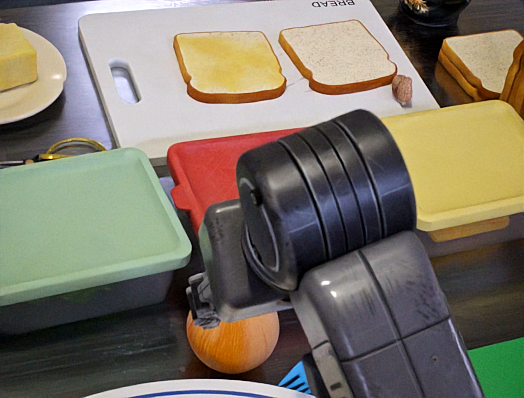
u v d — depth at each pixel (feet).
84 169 3.449
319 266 1.783
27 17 4.337
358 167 1.777
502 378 3.282
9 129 3.857
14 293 3.038
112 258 3.204
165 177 3.783
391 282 1.764
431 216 3.464
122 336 3.270
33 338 3.223
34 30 4.282
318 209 1.760
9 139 3.820
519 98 4.038
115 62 4.171
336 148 1.791
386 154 1.789
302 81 4.194
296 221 1.750
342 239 1.781
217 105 4.029
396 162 1.787
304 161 1.779
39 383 3.112
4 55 3.887
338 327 1.739
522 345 3.385
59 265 3.159
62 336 3.242
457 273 3.630
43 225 3.262
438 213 3.478
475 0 4.838
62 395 3.093
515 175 3.697
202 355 3.112
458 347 1.758
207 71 4.097
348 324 1.736
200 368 3.223
